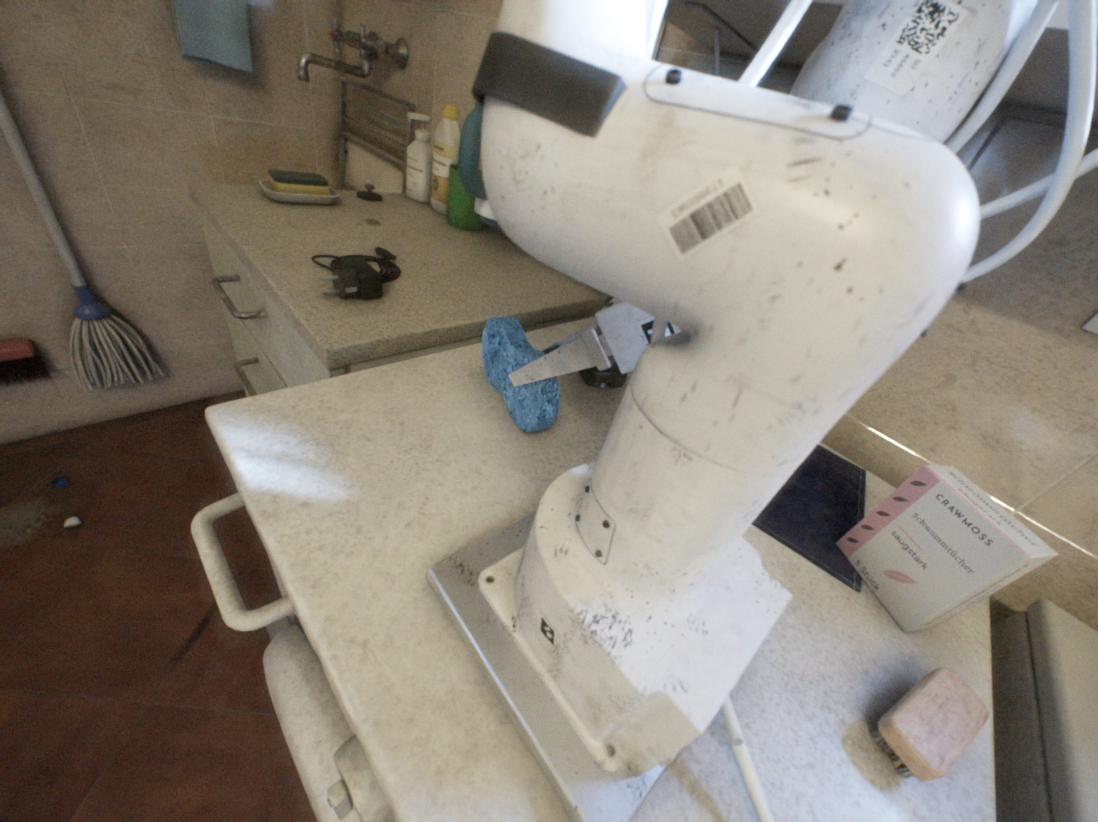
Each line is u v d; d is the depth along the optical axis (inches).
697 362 5.62
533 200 5.59
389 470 13.54
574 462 15.99
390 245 27.65
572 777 7.97
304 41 43.53
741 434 5.48
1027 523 18.06
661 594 7.87
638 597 7.92
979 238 16.63
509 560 11.15
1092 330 15.16
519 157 5.42
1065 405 16.28
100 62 35.12
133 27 35.30
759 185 4.32
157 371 49.08
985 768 10.48
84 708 30.02
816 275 4.33
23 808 25.68
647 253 5.12
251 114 43.88
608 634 7.44
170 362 51.41
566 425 17.71
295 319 18.72
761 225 4.38
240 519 44.36
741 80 6.94
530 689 9.00
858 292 4.28
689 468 6.08
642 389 6.50
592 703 8.00
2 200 35.51
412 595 10.56
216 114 42.01
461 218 33.58
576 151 5.03
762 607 8.67
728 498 6.20
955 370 18.32
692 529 6.67
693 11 15.33
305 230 26.23
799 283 4.42
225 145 43.82
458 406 16.98
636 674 7.01
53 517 39.81
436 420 15.99
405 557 11.32
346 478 12.89
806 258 4.31
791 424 5.26
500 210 6.21
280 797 29.02
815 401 5.01
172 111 39.74
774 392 5.03
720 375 5.34
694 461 5.99
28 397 43.84
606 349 12.57
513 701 8.75
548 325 27.19
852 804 9.19
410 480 13.43
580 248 5.67
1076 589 17.54
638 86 4.86
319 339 17.37
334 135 50.18
